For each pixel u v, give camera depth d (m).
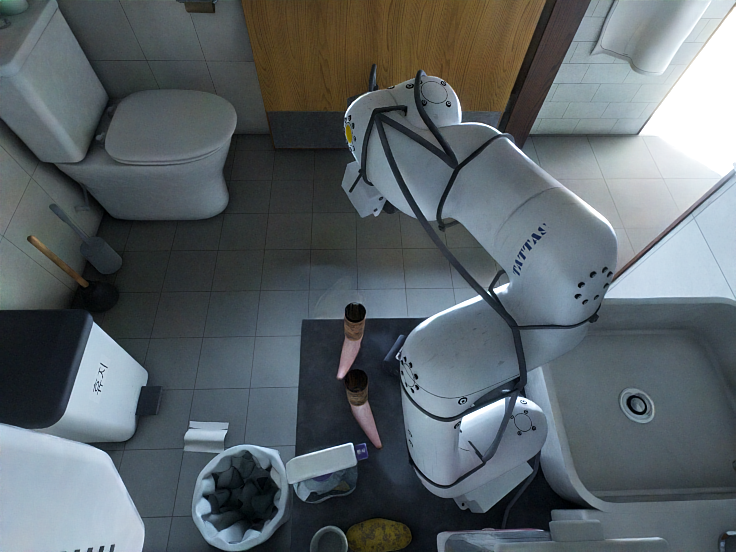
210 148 1.473
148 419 1.449
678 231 0.972
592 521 0.242
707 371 0.800
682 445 0.732
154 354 1.563
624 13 1.665
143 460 1.385
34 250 1.461
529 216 0.307
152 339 1.591
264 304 1.676
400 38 1.611
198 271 1.742
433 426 0.365
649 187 2.038
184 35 1.696
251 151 2.087
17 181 1.390
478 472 0.466
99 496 0.270
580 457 0.718
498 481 0.643
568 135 2.203
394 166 0.349
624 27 1.706
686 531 0.578
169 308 1.656
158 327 1.616
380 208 0.552
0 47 1.166
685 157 2.146
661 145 2.184
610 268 0.300
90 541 0.260
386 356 0.759
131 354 1.561
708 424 0.751
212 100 1.584
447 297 1.713
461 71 1.740
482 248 1.836
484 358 0.334
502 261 0.333
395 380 0.792
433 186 0.350
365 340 0.830
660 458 0.721
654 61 1.668
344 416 0.757
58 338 1.094
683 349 0.820
